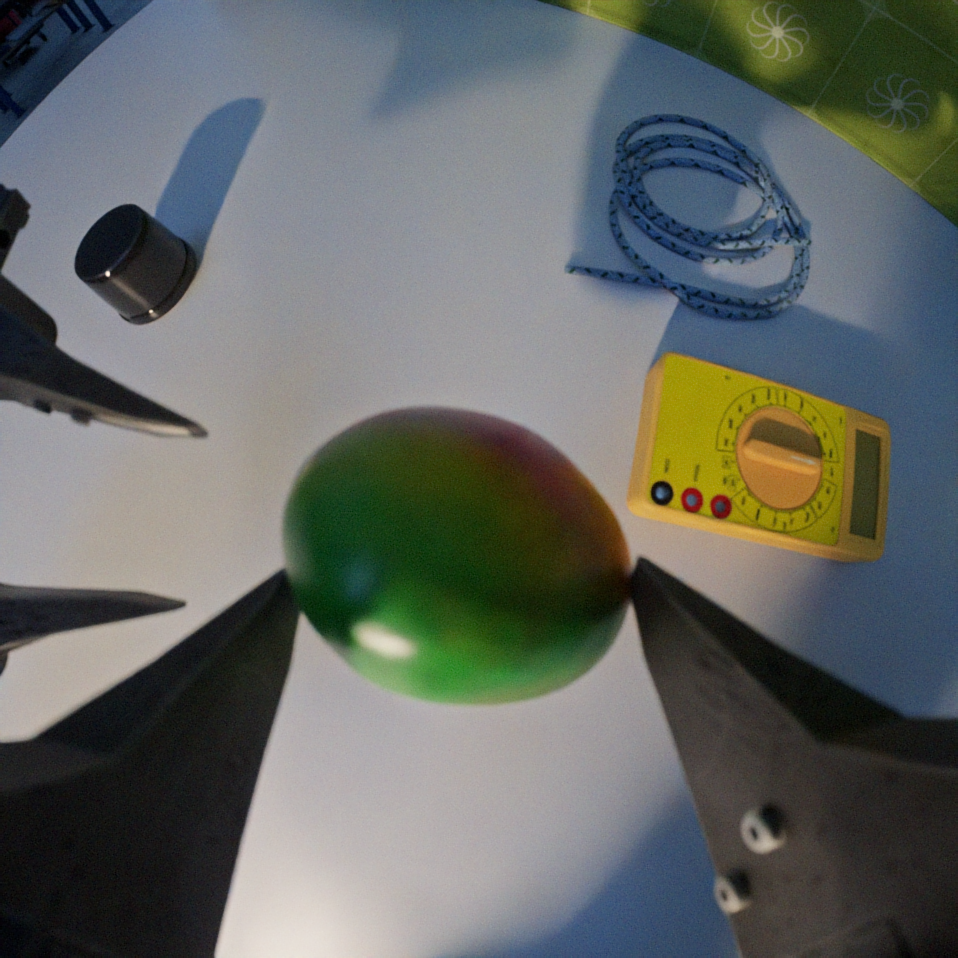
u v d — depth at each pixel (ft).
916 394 0.666
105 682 0.662
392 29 0.843
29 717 0.657
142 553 0.689
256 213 0.769
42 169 0.863
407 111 0.790
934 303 0.688
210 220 0.775
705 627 0.229
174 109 0.847
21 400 0.328
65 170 0.850
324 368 0.714
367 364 0.711
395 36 0.837
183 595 0.677
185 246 0.731
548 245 0.727
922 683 0.597
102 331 0.756
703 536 0.655
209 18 0.917
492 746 0.628
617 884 0.585
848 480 0.572
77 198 0.825
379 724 0.639
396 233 0.743
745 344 0.691
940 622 0.609
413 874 0.602
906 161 0.684
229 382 0.721
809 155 0.745
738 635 0.219
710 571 0.647
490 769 0.624
